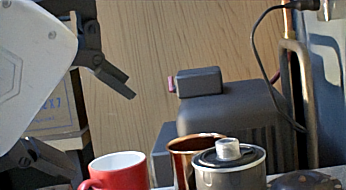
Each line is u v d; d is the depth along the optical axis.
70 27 1.558
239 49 1.130
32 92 0.259
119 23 1.144
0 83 0.246
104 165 0.603
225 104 0.784
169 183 0.819
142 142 1.201
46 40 0.252
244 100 0.786
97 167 0.592
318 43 0.916
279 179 0.547
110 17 1.143
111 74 0.310
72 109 1.270
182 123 0.785
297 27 1.113
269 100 0.771
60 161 0.314
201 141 0.631
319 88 0.962
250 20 1.113
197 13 1.122
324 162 0.992
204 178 0.427
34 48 0.249
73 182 1.275
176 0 1.120
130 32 1.146
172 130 0.963
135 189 0.547
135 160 0.604
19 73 0.250
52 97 1.267
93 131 1.207
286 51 0.988
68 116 1.275
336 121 0.849
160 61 1.154
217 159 0.443
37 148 0.303
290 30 1.021
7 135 0.262
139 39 1.148
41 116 1.279
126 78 0.319
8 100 0.252
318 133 1.025
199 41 1.135
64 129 1.283
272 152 0.774
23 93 0.256
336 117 0.846
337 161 0.872
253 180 0.418
